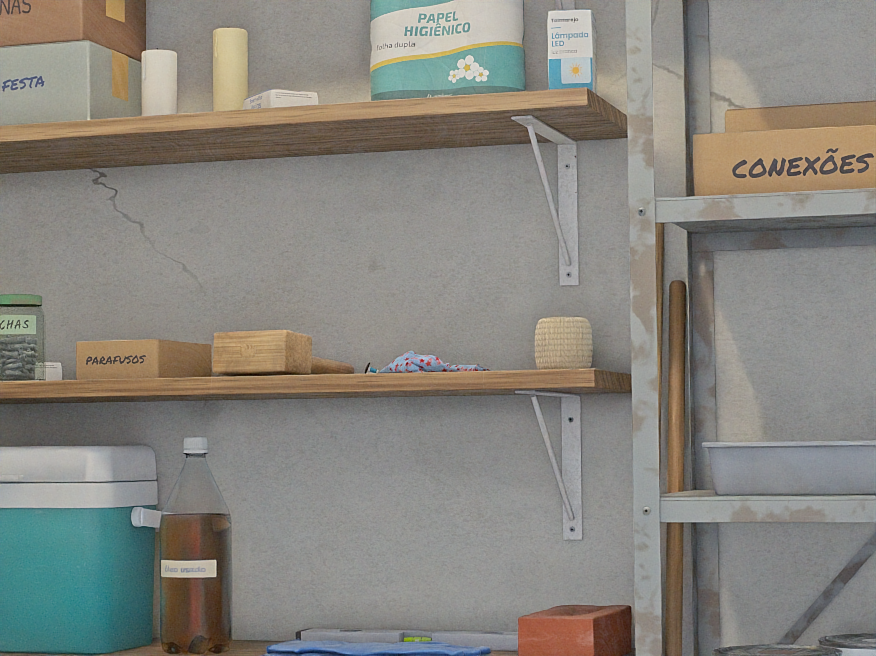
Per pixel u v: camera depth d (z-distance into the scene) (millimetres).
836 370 2785
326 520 2999
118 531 2862
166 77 2864
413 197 2983
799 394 2799
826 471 2448
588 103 2611
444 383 2640
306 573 3004
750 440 2816
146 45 3127
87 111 2870
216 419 3060
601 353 2886
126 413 3106
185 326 3083
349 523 2988
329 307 3014
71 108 2878
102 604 2831
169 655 2807
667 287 2862
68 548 2834
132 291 3113
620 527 2865
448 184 2968
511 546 2912
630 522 2861
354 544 2984
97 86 2896
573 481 2884
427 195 2977
